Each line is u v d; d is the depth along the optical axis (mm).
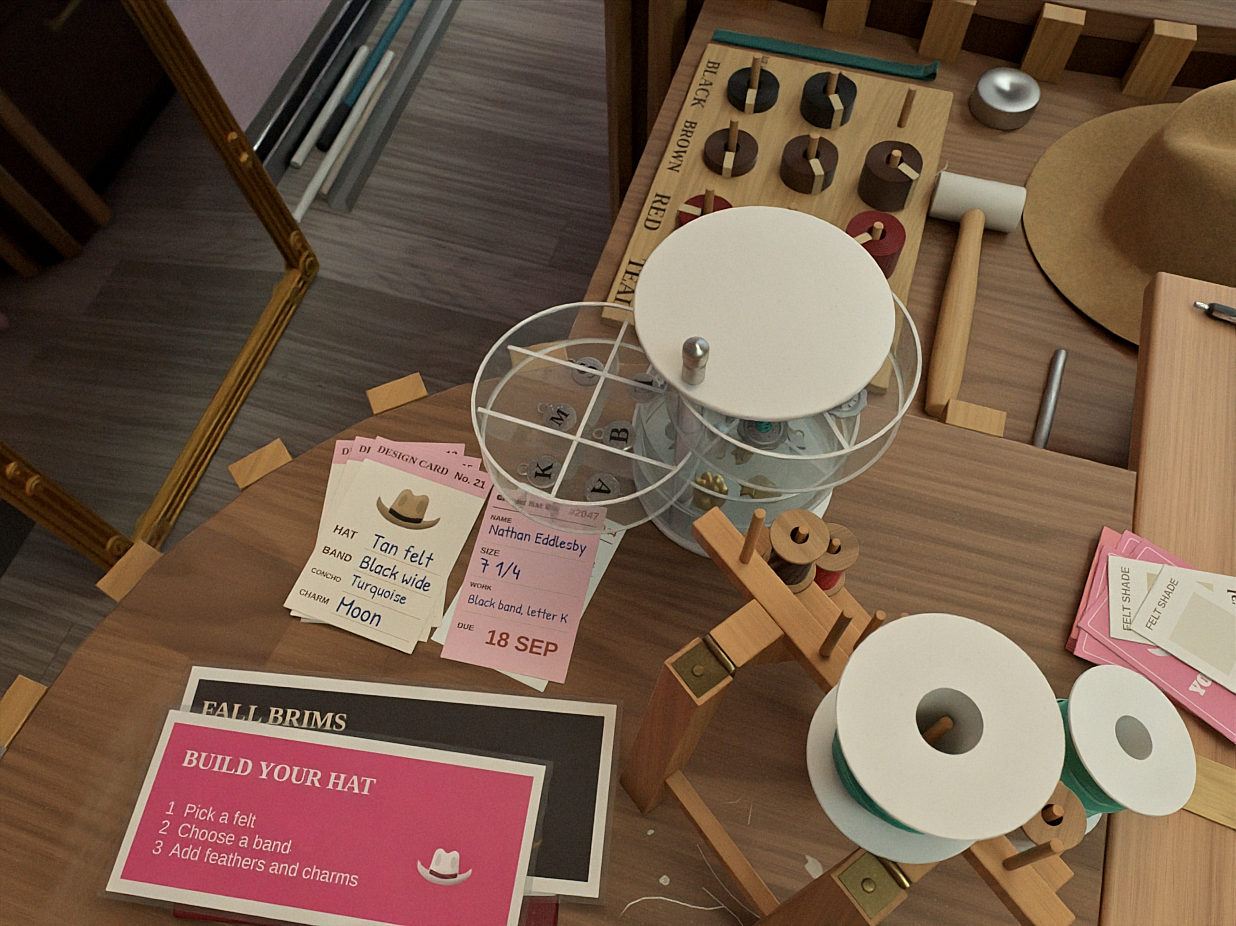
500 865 525
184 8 1746
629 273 871
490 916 513
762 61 990
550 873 524
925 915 524
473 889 519
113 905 533
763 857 539
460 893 519
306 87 2168
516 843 530
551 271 1957
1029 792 318
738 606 605
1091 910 524
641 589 611
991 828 314
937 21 972
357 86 2172
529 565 618
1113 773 479
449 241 1996
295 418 1811
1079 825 395
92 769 566
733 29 1030
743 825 547
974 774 321
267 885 522
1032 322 855
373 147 2064
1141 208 841
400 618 600
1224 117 808
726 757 564
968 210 879
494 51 2248
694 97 969
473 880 521
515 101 2174
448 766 549
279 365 1865
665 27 1124
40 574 1678
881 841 371
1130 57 967
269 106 2062
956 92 983
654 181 920
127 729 576
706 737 569
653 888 533
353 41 2214
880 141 939
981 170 936
